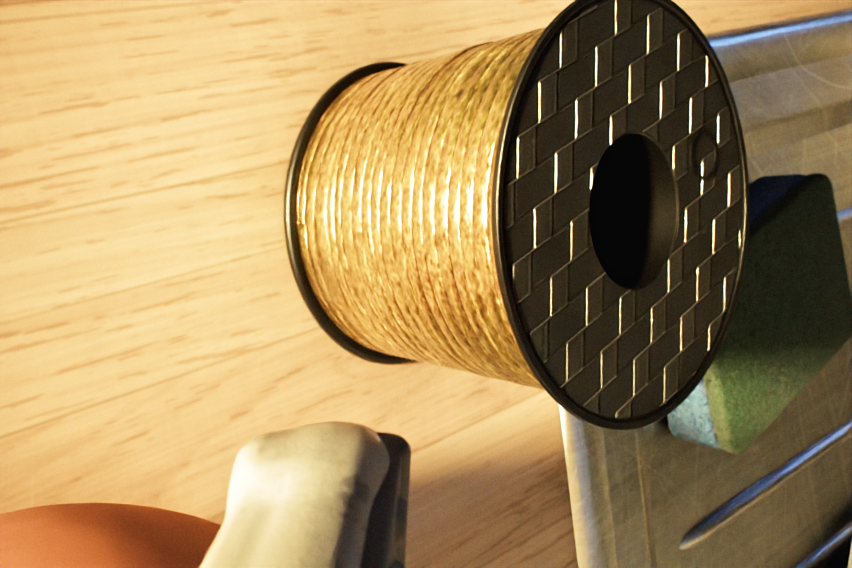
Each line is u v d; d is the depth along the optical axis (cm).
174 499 23.2
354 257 22.2
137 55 22.2
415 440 27.8
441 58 21.9
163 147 22.7
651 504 35.3
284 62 24.6
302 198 24.3
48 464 21.3
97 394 21.9
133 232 22.3
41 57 20.8
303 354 25.3
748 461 39.1
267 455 6.1
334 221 22.7
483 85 18.6
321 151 23.8
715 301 20.6
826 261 36.1
